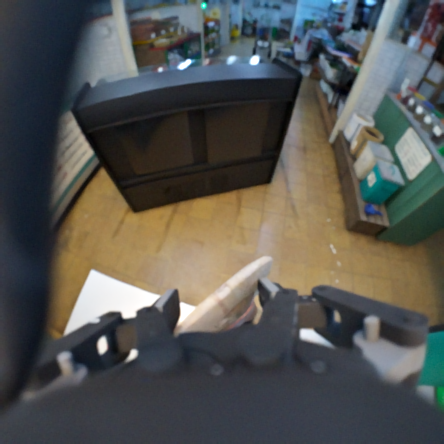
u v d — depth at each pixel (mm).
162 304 98
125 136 940
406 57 1070
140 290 406
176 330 101
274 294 99
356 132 1664
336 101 2319
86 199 1590
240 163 1411
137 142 997
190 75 871
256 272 123
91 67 1724
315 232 1455
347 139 1797
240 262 1317
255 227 1472
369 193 1292
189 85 816
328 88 2532
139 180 1256
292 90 969
